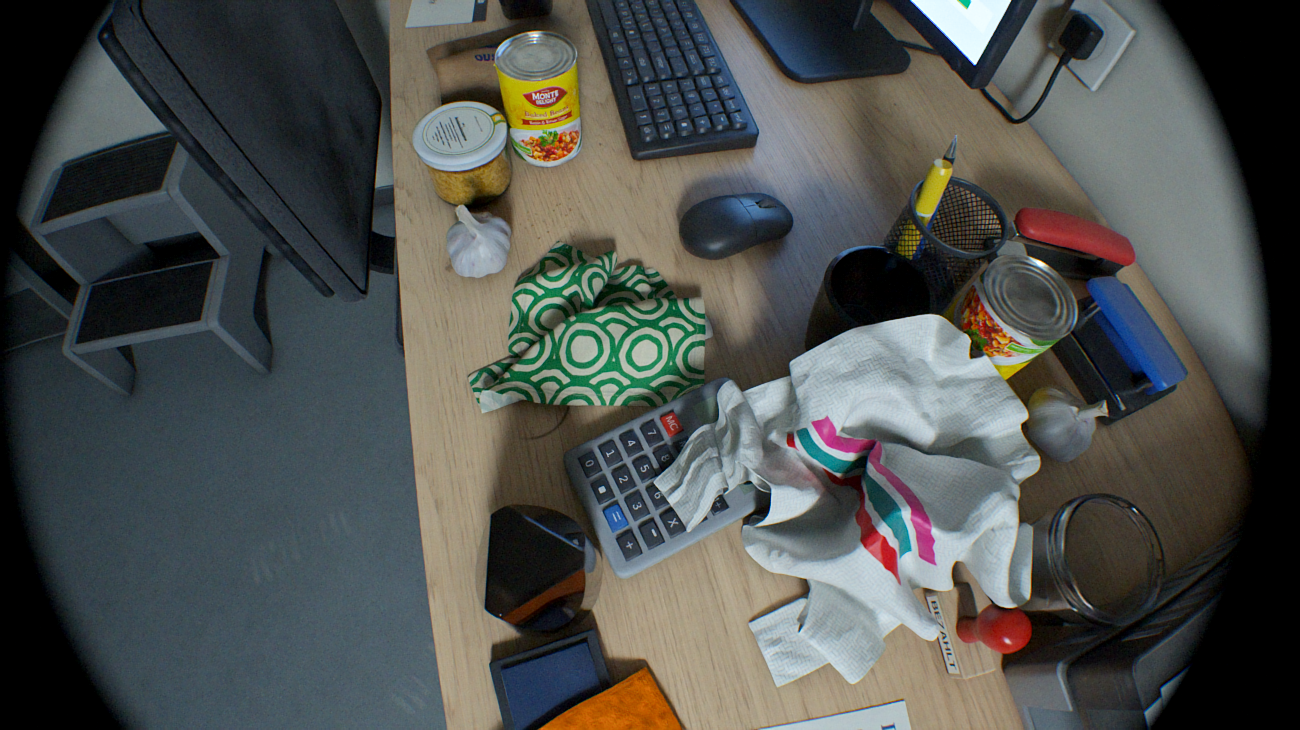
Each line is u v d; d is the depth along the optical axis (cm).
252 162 47.7
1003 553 30.4
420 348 45.4
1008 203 55.5
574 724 32.0
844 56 64.1
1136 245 52.6
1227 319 43.7
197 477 111.9
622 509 38.5
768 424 40.2
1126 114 49.7
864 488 35.5
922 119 61.1
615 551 37.2
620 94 59.0
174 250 139.4
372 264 88.4
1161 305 50.2
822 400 33.8
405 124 58.0
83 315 105.0
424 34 66.0
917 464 35.2
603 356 42.7
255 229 125.1
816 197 54.6
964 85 64.9
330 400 121.5
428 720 93.4
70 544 102.6
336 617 100.7
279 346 127.4
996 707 33.9
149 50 35.0
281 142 51.5
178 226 125.1
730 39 66.8
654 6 66.0
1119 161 52.1
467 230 45.7
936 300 48.9
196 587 101.4
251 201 50.5
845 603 36.7
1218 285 44.1
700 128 55.5
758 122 59.5
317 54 62.9
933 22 49.8
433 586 36.9
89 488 108.9
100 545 103.4
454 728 32.9
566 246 50.4
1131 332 39.6
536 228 51.6
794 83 63.0
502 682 33.5
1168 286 49.8
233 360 125.3
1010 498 30.2
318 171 58.6
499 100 57.9
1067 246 47.1
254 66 48.7
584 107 59.8
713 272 49.9
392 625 100.7
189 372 123.4
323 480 113.1
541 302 47.2
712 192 54.4
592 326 42.8
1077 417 39.3
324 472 113.9
